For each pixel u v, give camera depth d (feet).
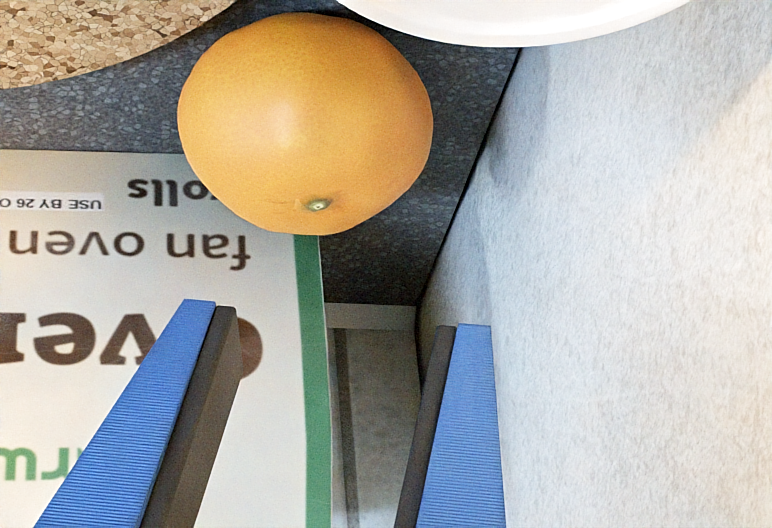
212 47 1.488
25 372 1.514
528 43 0.955
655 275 1.245
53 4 1.455
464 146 1.700
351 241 1.818
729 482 1.101
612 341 1.325
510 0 0.933
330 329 1.914
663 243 1.233
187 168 1.667
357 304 1.916
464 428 0.558
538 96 1.546
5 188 1.626
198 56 1.568
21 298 1.557
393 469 1.826
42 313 1.551
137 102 1.614
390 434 1.850
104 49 1.504
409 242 1.826
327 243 1.818
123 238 1.609
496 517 0.532
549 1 0.936
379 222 1.794
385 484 1.814
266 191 1.465
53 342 1.535
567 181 1.453
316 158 1.439
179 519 0.555
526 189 1.567
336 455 1.824
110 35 1.490
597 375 1.354
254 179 1.458
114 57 1.513
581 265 1.406
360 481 1.811
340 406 1.859
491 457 0.549
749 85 1.104
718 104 1.151
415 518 0.536
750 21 1.108
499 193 1.652
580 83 1.433
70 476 0.546
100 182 1.644
